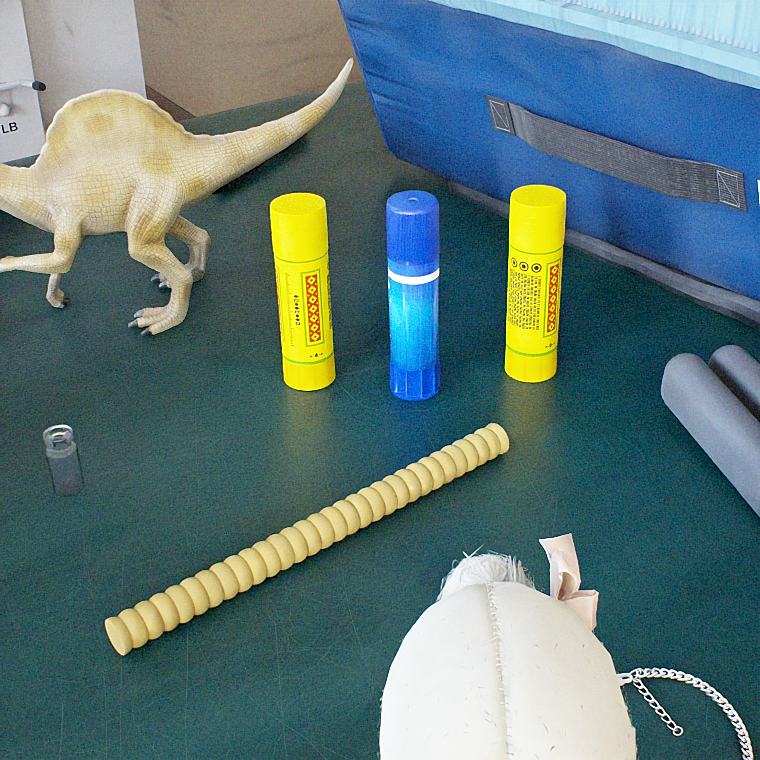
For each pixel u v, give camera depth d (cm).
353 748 41.4
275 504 53.0
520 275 58.1
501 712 21.3
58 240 63.9
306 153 89.1
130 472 55.4
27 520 52.5
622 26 53.9
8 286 71.9
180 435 57.8
